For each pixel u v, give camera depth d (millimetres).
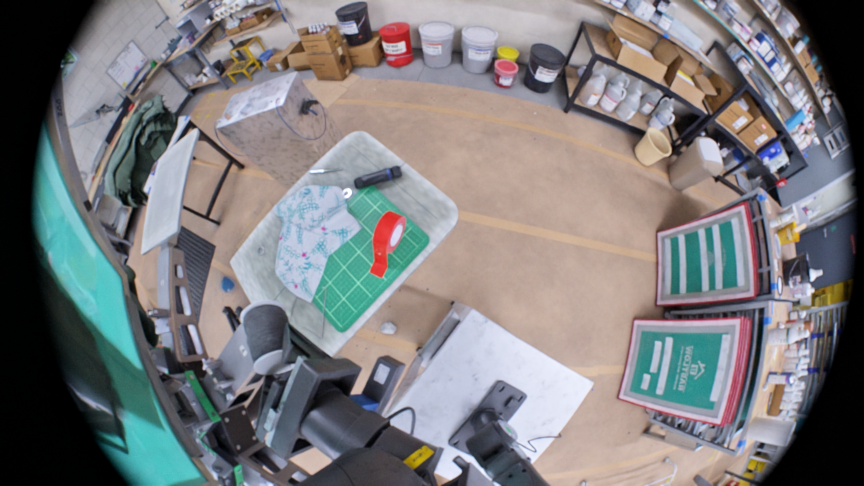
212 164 1705
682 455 721
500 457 229
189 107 2135
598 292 1323
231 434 373
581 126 1752
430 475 91
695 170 1255
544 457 963
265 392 158
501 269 1389
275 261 511
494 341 435
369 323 1289
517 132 1713
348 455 88
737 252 711
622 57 1105
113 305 139
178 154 660
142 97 1295
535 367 414
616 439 945
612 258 1392
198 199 1579
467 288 1356
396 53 1841
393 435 127
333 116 1797
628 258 1387
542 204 1521
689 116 1436
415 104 1810
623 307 1279
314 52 1629
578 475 869
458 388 404
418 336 1268
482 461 235
